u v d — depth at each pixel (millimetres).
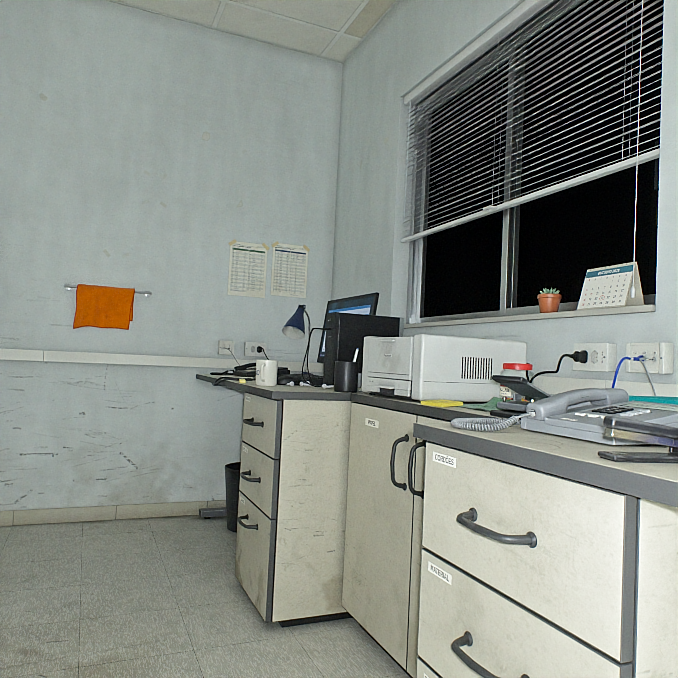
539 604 757
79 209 2918
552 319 1785
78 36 2932
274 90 3330
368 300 2549
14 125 2813
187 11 3051
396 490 1606
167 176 3089
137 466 3002
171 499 3065
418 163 2783
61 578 2166
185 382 3105
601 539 674
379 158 2959
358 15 3013
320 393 1886
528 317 1866
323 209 3434
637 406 961
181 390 3096
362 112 3188
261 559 1890
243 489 2149
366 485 1776
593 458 703
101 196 2959
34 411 2823
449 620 935
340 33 3181
